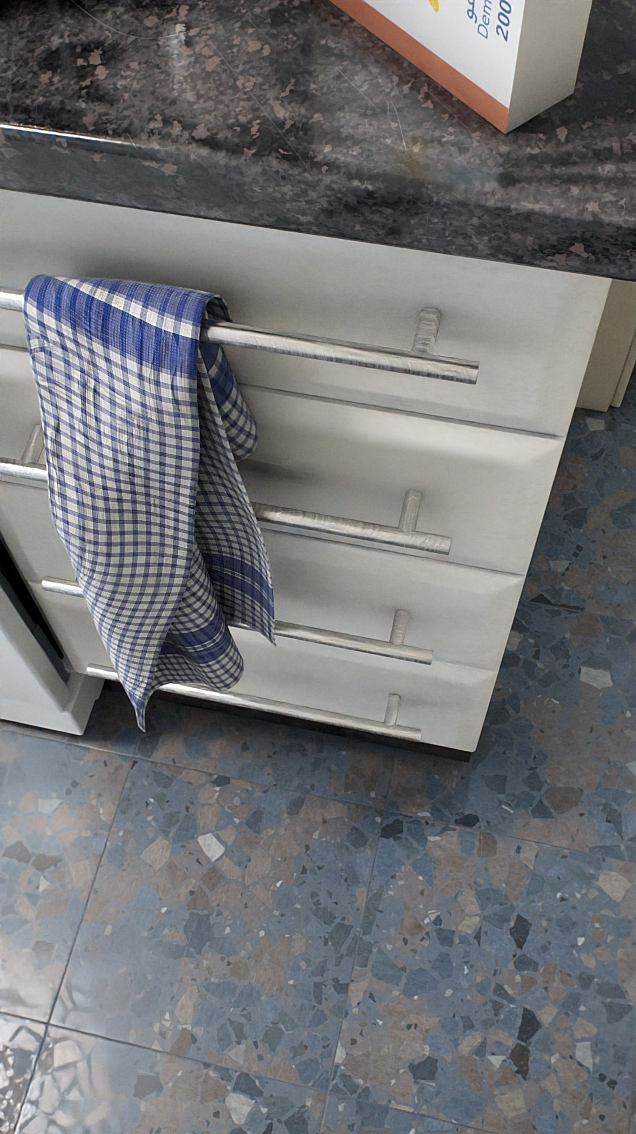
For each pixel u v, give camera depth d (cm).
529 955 118.7
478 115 49.9
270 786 128.4
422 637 91.5
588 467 148.4
